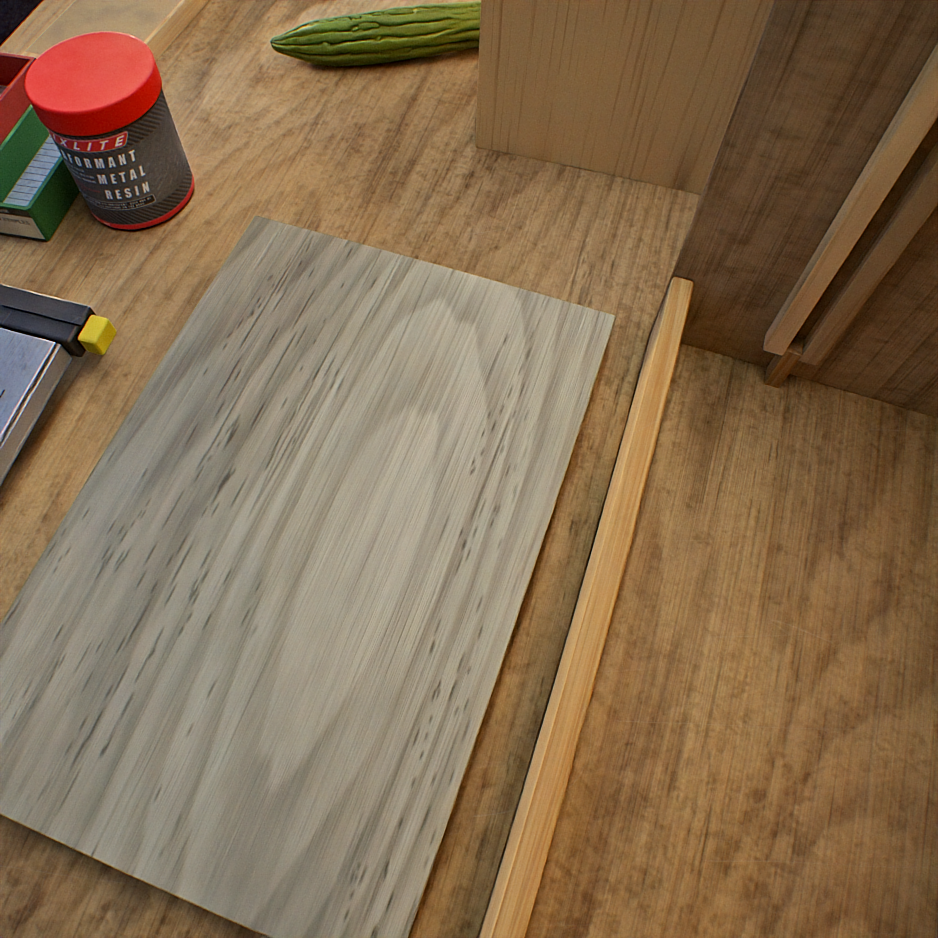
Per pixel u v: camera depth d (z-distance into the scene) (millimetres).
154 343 452
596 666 306
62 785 320
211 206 502
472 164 521
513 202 505
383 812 317
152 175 461
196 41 582
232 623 353
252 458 391
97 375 442
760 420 418
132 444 394
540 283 474
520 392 409
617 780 336
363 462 390
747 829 326
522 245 488
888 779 335
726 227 357
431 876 329
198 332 425
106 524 374
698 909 312
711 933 308
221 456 391
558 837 325
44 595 357
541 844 276
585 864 320
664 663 359
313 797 320
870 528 390
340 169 518
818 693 353
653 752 341
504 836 336
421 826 315
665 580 377
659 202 507
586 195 508
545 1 421
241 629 351
